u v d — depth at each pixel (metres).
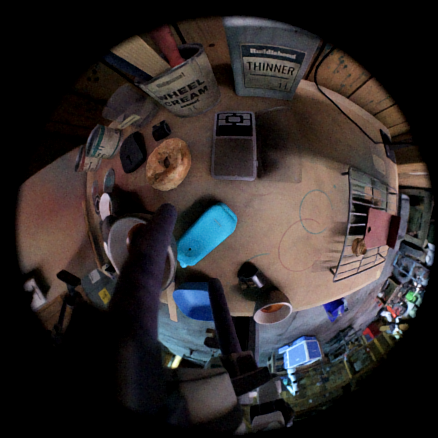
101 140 0.129
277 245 0.205
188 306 0.247
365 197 0.144
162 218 0.067
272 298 0.183
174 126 0.177
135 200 0.226
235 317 0.994
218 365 0.382
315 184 0.170
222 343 0.069
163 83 0.061
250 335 0.718
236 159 0.165
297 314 1.268
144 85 0.053
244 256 0.218
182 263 0.188
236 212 0.202
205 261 0.232
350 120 0.096
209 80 0.088
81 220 0.252
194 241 0.173
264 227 0.201
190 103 0.125
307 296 0.222
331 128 0.126
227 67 0.111
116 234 0.088
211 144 0.181
